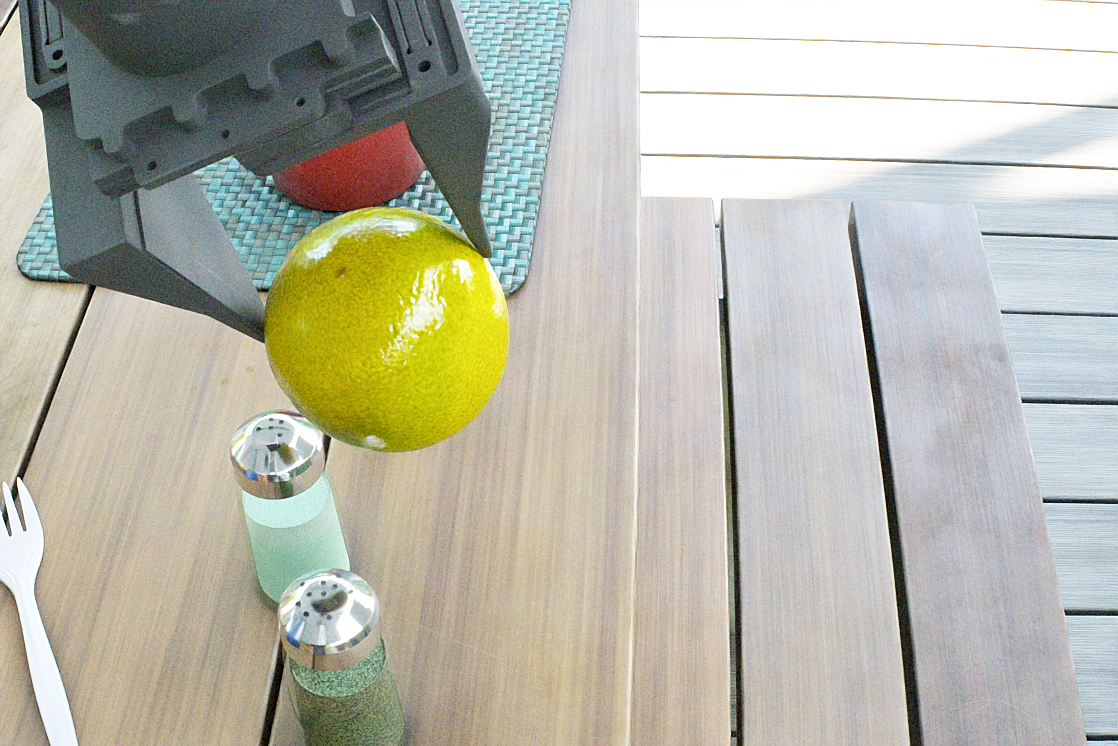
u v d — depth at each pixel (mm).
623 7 847
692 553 919
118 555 597
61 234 379
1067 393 1561
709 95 2016
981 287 1058
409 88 347
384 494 606
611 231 706
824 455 963
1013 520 905
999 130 1903
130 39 337
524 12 845
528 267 690
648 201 1165
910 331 1034
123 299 709
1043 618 850
